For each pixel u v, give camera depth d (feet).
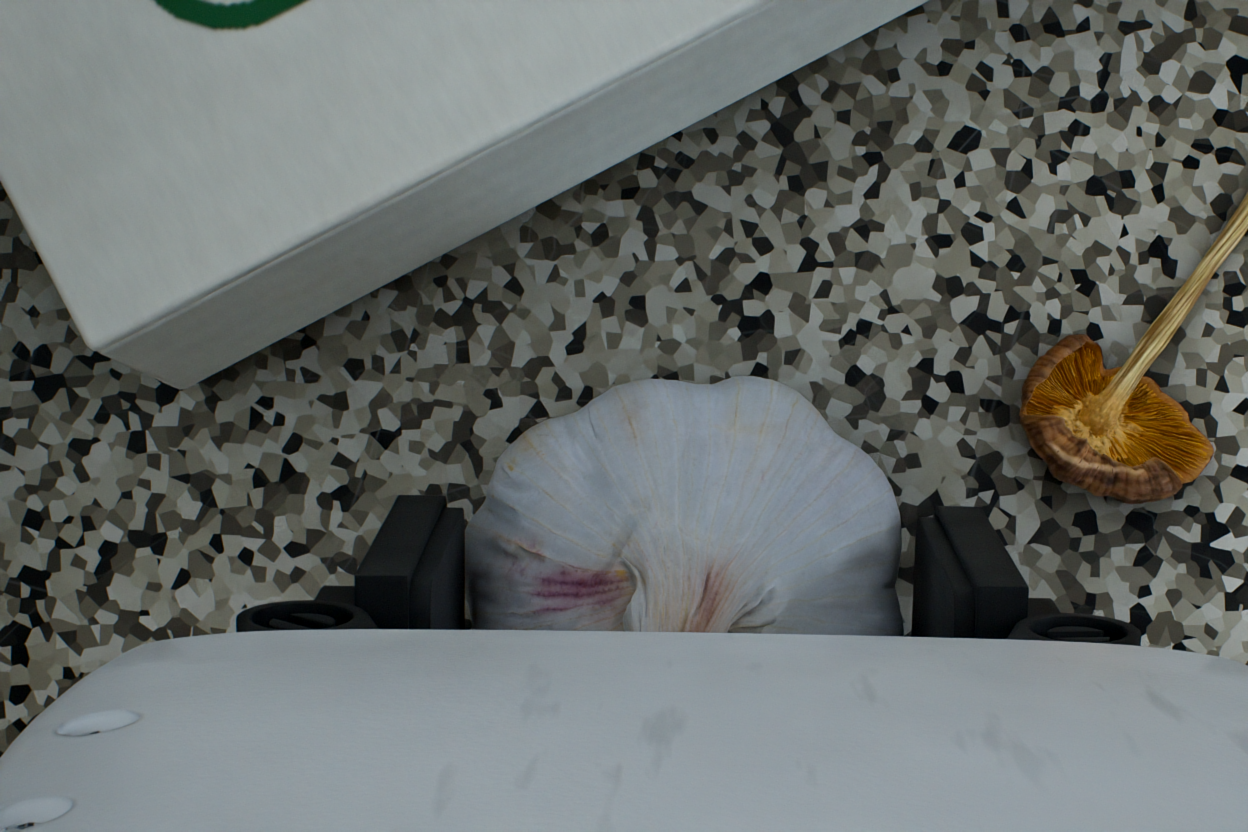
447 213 0.853
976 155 0.943
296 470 0.931
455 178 0.814
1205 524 0.937
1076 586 0.935
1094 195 0.943
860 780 0.461
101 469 0.930
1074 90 0.945
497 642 0.587
